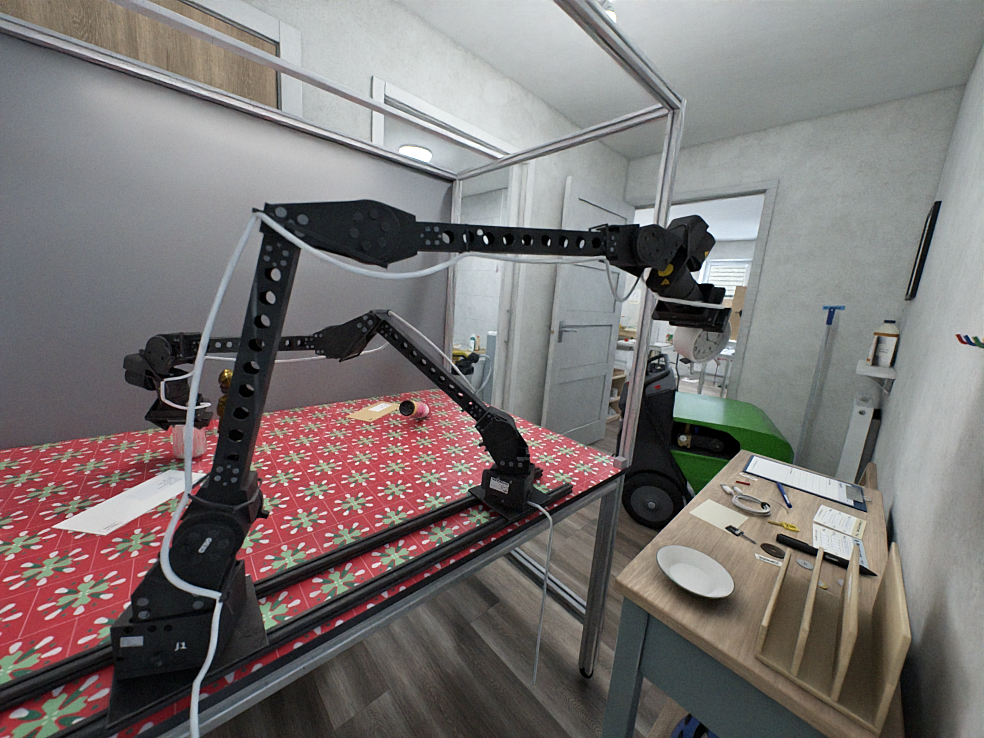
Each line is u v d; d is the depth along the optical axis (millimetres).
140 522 669
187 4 1074
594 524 1986
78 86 864
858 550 520
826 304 2112
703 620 498
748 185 2336
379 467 937
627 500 2000
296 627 471
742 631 486
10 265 844
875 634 465
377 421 1253
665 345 4493
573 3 591
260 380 401
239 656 422
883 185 1919
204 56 1117
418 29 1557
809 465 2214
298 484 832
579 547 1792
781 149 2215
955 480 504
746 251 5772
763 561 627
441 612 1373
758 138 2294
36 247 865
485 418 754
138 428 1045
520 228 467
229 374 1033
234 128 1068
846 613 436
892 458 1073
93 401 974
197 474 838
